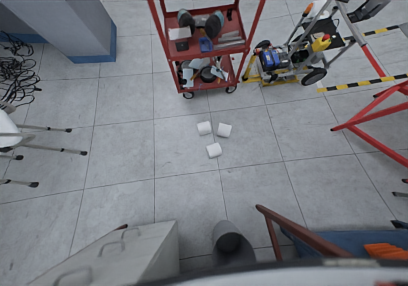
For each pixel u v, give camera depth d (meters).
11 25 1.444
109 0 1.790
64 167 1.163
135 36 1.617
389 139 1.178
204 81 1.178
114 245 0.639
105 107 1.334
